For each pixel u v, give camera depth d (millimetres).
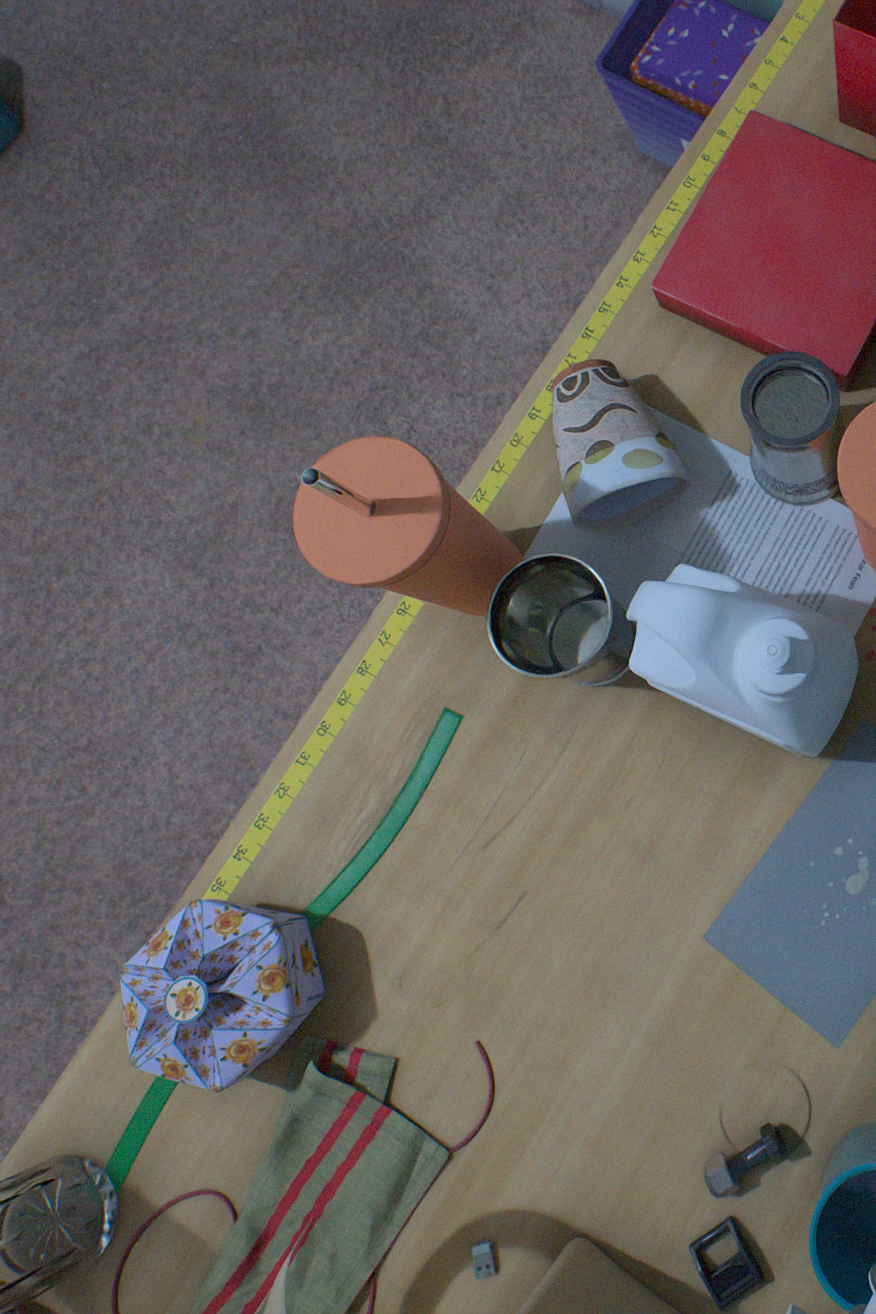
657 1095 732
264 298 1841
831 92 895
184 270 1854
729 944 752
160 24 1958
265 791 778
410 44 1945
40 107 1924
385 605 806
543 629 771
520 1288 708
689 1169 722
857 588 805
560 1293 636
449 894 761
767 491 817
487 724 787
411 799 775
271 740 1681
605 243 1857
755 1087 733
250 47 1946
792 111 892
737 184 840
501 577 691
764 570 808
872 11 843
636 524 817
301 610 1725
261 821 773
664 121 1725
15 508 1765
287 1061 739
